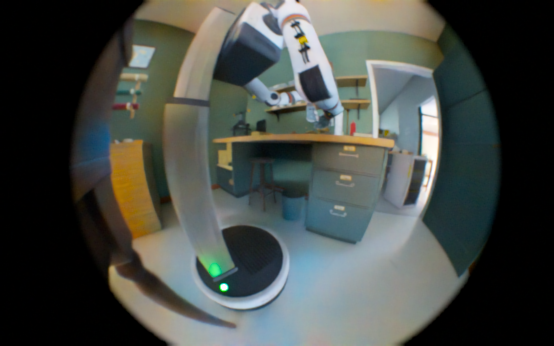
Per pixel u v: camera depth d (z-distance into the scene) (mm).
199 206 226
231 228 588
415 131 1408
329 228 756
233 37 165
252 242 504
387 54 628
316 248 706
